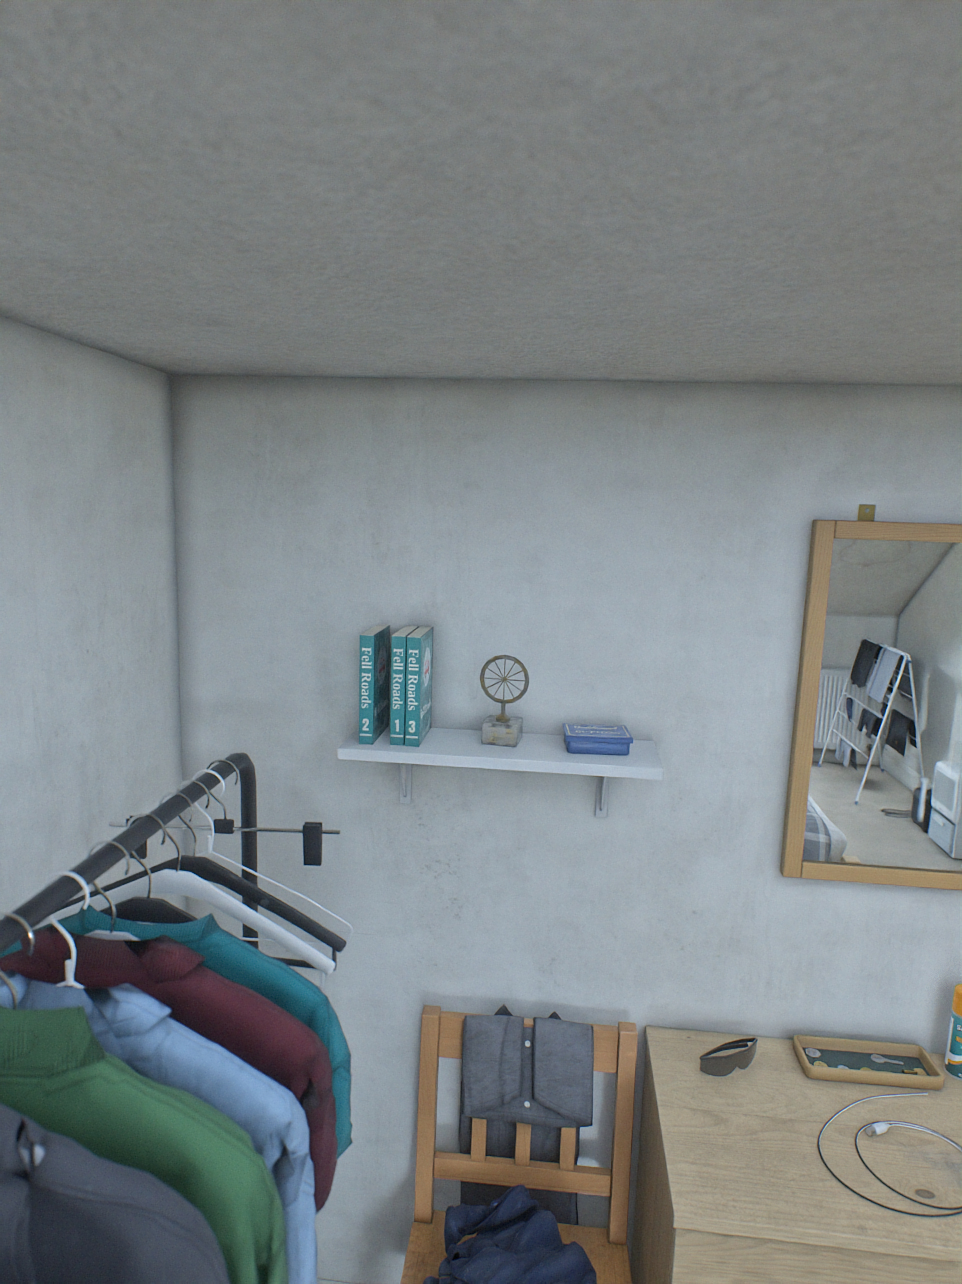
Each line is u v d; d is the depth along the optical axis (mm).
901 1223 1170
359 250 742
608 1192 1543
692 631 1484
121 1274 616
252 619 1573
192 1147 704
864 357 1155
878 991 1547
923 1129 1348
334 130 505
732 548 1454
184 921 960
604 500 1466
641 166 544
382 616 1544
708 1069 1460
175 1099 716
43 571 1173
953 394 1376
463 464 1484
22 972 883
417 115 483
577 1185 1548
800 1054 1499
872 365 1212
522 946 1614
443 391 1468
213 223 682
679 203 606
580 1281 1303
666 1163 1266
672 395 1426
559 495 1473
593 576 1489
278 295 912
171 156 551
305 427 1506
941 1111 1395
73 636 1253
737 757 1509
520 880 1593
